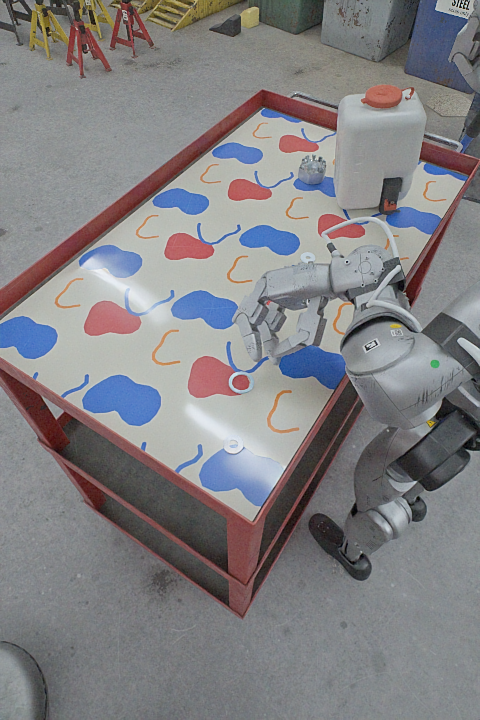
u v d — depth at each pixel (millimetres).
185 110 2649
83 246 783
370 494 914
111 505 1229
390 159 754
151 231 806
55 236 2028
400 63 3026
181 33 3239
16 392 750
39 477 1410
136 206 850
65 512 1352
